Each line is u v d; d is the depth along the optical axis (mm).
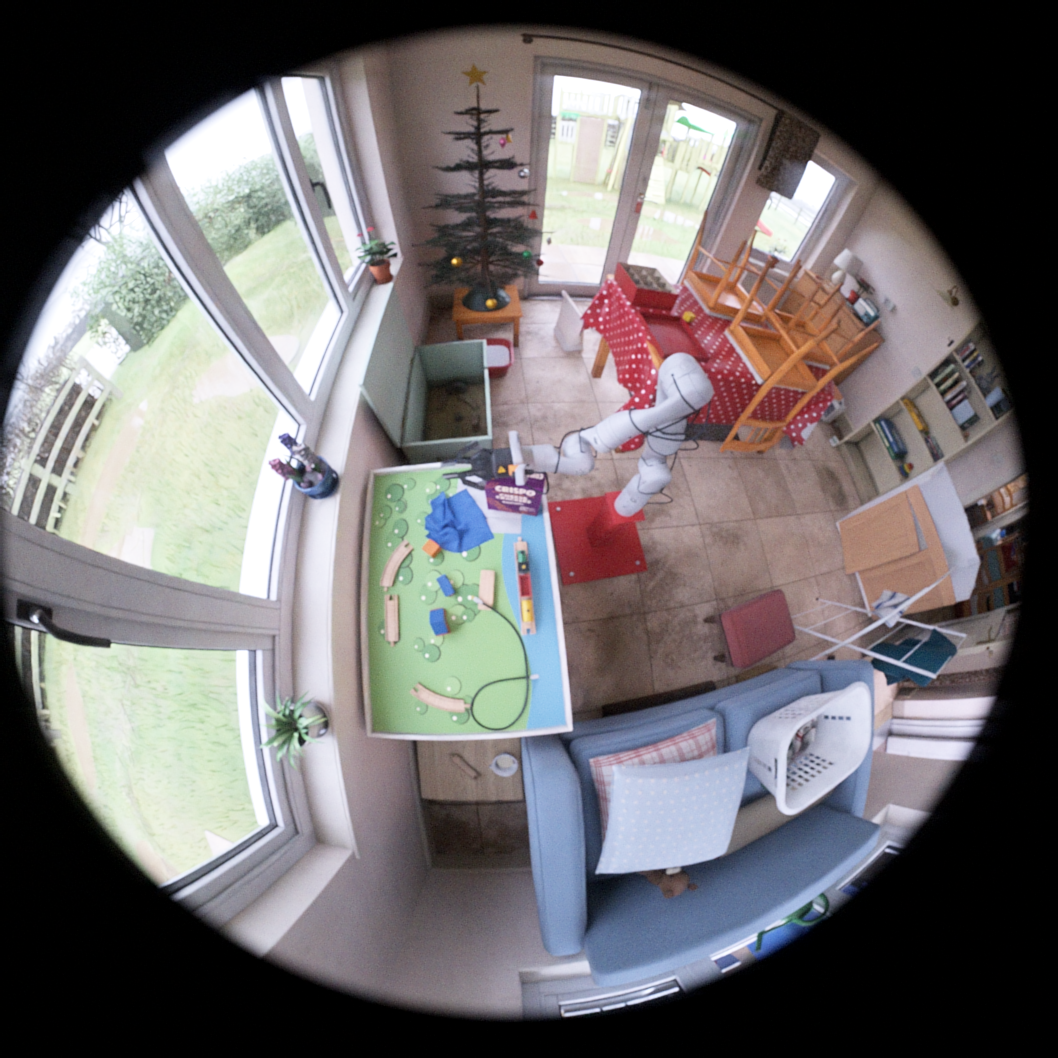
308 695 655
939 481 941
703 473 1756
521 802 1135
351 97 427
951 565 882
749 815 601
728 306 1169
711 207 1400
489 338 1950
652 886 551
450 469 1076
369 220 1104
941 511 955
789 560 1559
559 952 356
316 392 905
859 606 1431
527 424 1846
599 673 1367
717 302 1163
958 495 864
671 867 498
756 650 1124
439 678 840
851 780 519
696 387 496
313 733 539
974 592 1002
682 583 1519
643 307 1216
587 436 715
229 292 432
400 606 911
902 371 1179
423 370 1728
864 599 1441
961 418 682
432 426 1775
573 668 1376
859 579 1483
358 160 781
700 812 496
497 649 874
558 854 525
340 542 858
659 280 1238
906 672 589
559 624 880
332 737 620
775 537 1613
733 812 488
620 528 1325
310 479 796
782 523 1647
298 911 220
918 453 1195
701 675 1347
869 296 1210
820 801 557
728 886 426
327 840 499
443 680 838
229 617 495
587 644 1416
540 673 850
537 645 879
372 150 748
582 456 735
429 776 1061
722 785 523
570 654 1400
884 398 1439
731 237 1555
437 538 987
